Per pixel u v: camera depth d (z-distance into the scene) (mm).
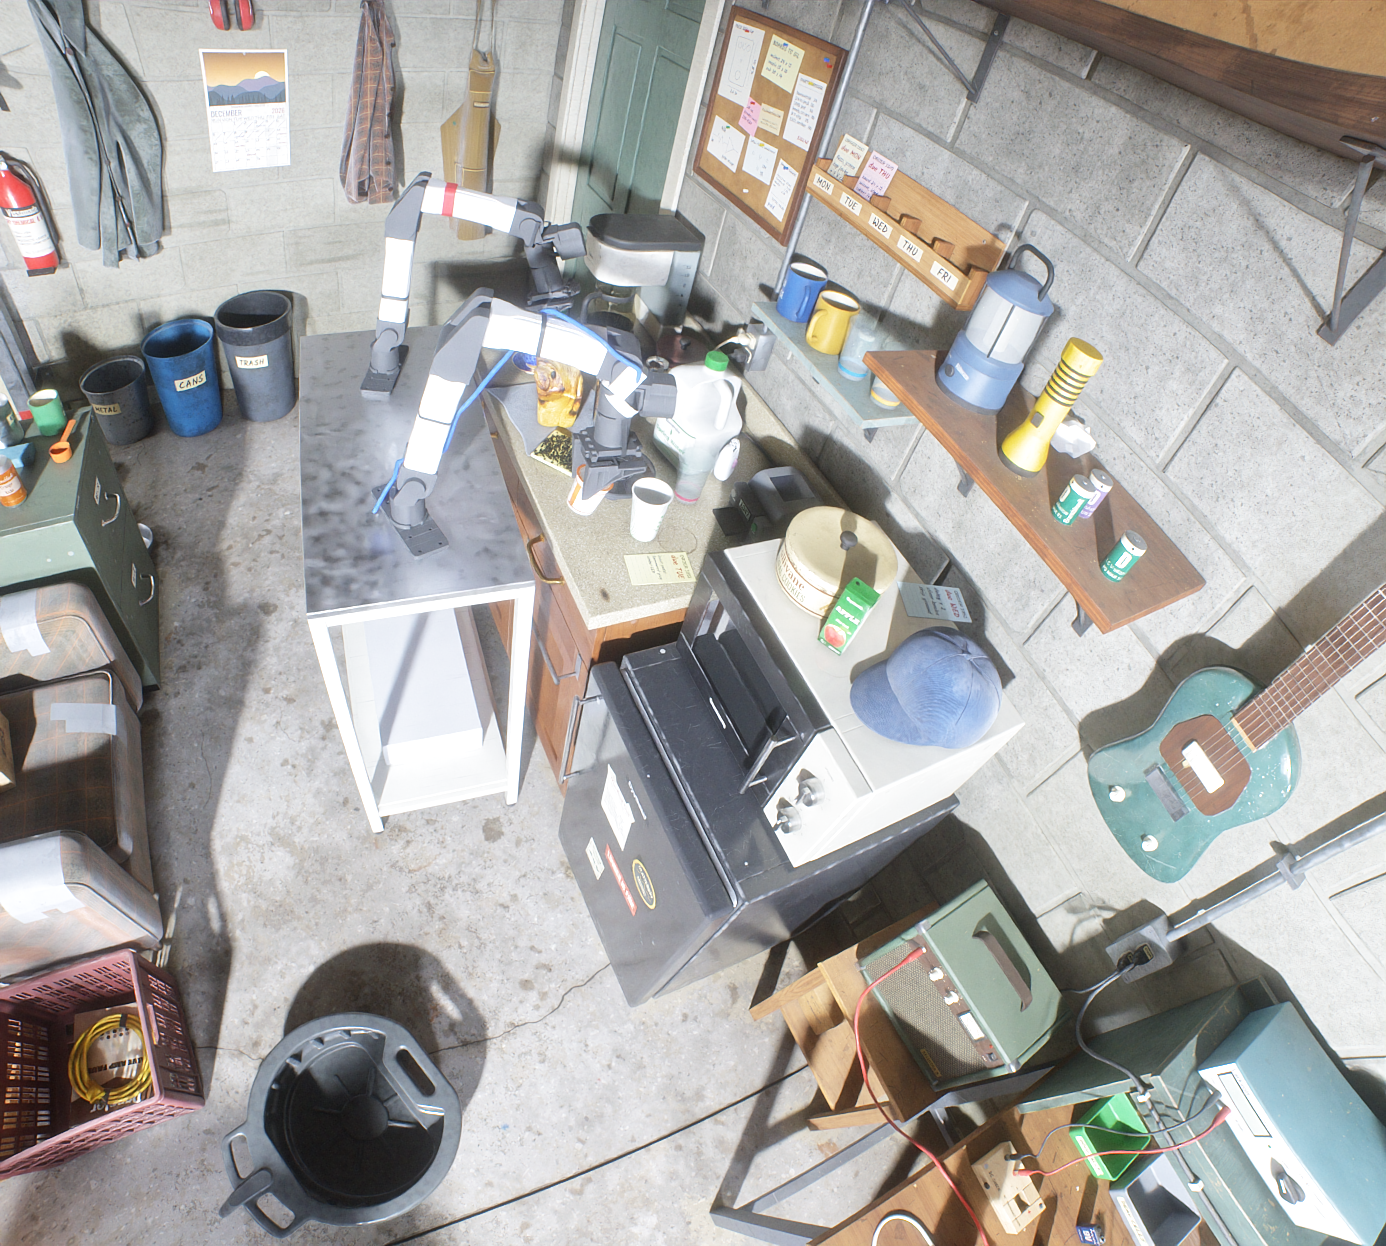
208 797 1796
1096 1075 916
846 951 1406
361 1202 1271
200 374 2443
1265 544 780
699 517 1551
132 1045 1324
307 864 1761
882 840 1227
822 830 1049
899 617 1189
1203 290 770
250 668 2070
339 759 1965
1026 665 1206
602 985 1743
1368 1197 633
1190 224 755
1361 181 428
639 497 1451
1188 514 879
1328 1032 755
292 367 2719
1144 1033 954
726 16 1463
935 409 957
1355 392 631
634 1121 1543
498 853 1906
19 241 1893
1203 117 690
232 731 1933
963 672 990
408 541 1279
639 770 1228
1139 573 834
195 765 1841
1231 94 454
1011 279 858
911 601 1218
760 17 1334
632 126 2106
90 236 1977
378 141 2213
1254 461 770
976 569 1269
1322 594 717
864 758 1000
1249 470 780
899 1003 1288
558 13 2222
